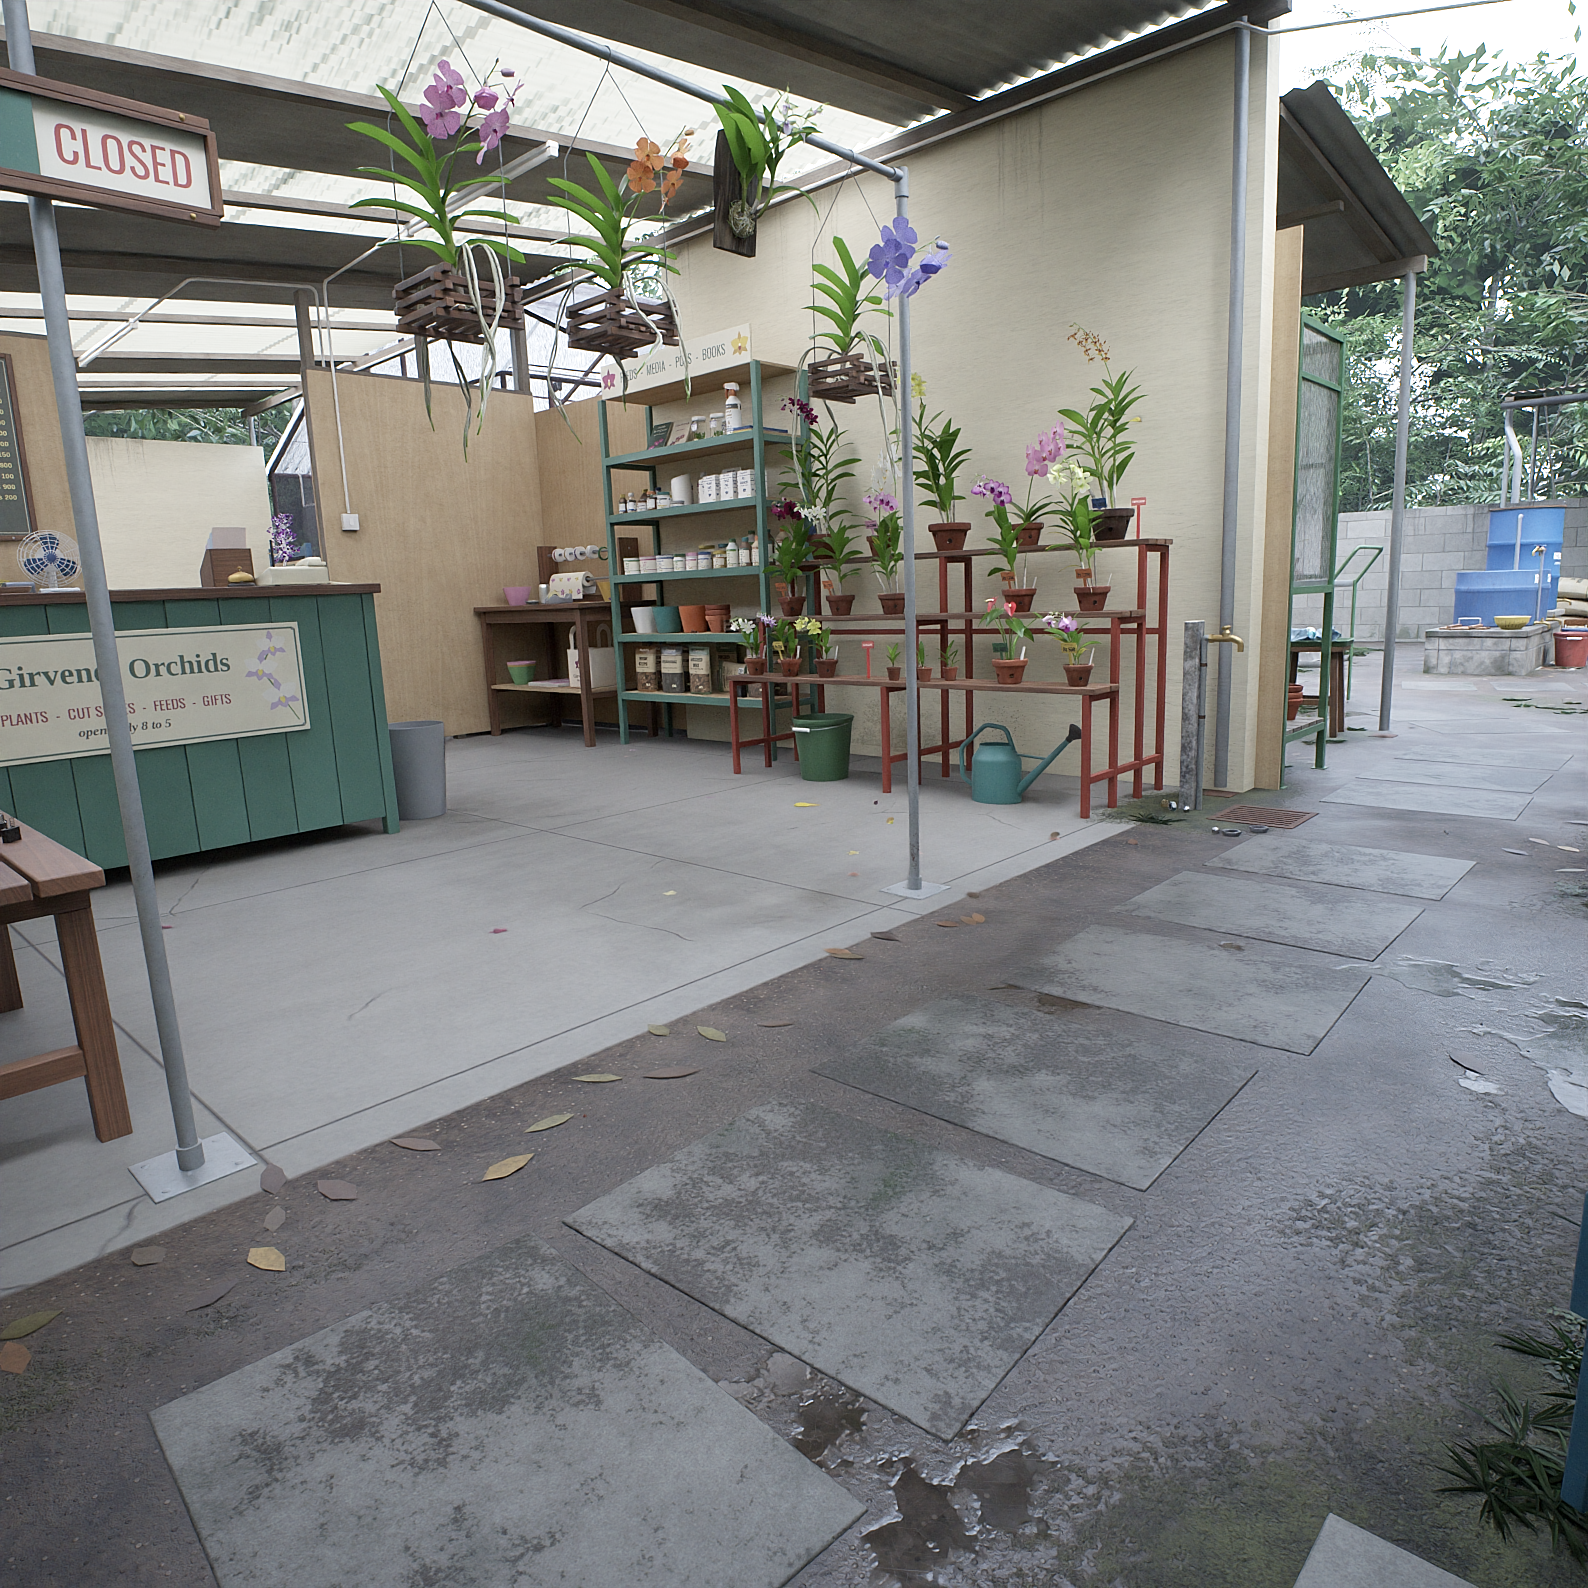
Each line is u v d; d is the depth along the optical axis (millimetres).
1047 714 4402
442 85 1525
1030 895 2709
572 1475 953
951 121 4146
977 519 4475
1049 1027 1892
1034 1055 1782
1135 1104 1599
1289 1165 1417
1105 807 3727
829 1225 1325
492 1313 1180
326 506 5649
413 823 3932
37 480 4678
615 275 1906
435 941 2528
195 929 2696
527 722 6728
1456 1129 1487
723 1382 1068
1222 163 3561
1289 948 2248
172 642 3163
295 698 3453
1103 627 4162
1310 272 5067
